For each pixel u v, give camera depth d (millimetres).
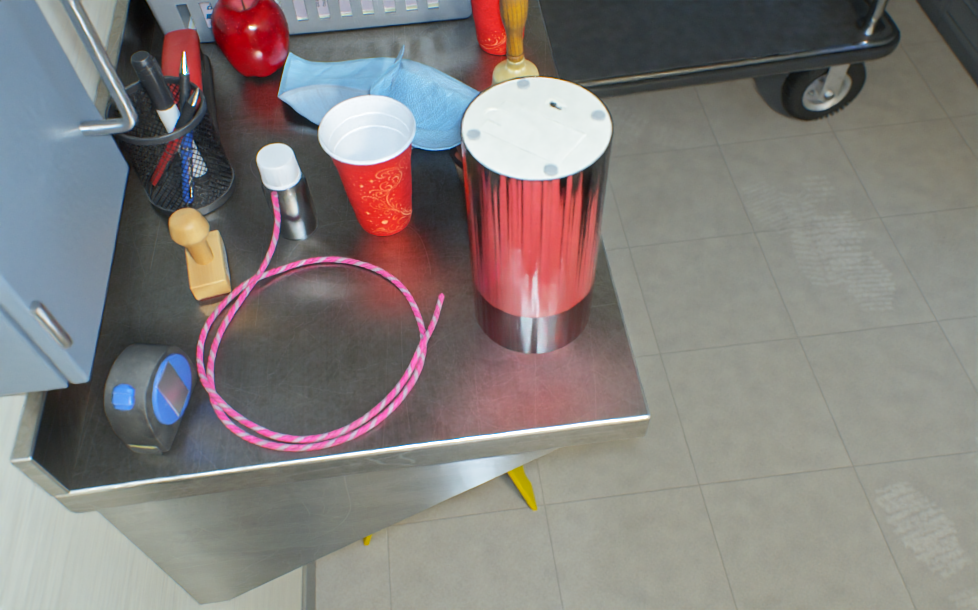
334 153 693
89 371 533
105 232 584
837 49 1864
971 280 1839
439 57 893
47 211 504
